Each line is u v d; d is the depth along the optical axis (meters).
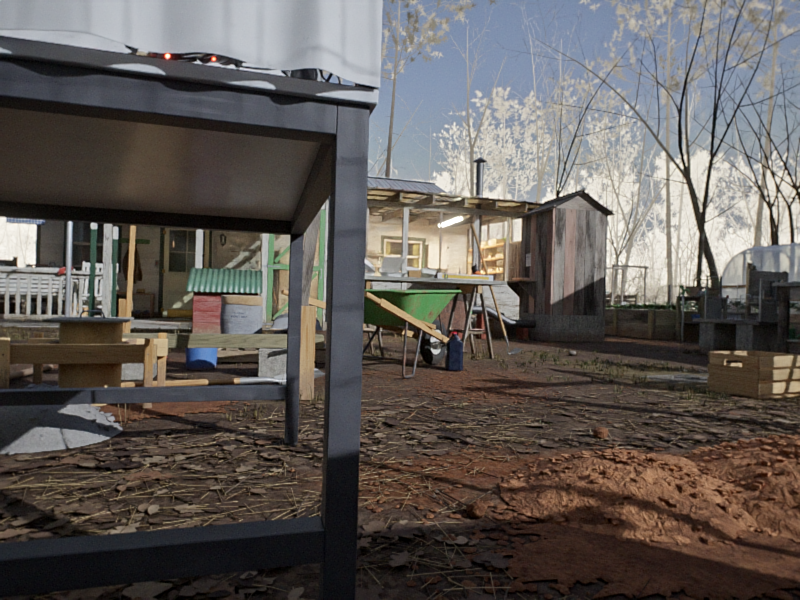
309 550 0.694
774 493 1.313
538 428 2.203
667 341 8.229
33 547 0.628
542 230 7.621
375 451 1.803
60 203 1.584
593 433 2.059
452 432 2.094
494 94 42.375
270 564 0.680
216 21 0.614
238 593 0.918
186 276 11.076
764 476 1.379
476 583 0.973
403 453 1.790
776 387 3.127
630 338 8.719
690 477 1.415
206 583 0.924
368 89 0.699
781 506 1.274
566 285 7.431
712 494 1.341
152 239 10.891
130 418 2.157
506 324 7.604
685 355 5.841
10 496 1.289
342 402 0.704
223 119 0.659
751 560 1.085
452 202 9.506
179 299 11.048
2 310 10.269
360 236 0.709
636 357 5.442
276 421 2.134
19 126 0.846
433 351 4.282
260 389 1.784
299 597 0.911
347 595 0.709
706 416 2.528
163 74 0.631
